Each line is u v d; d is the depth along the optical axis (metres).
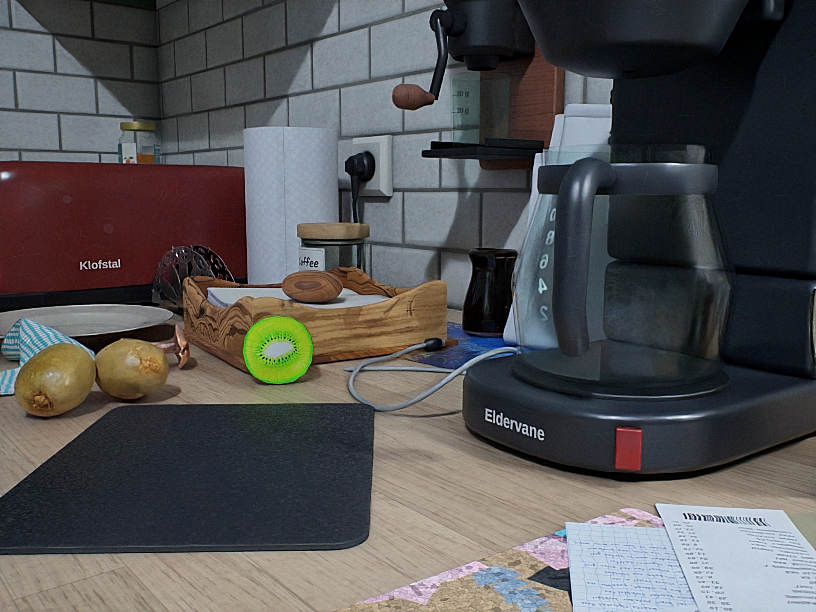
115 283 0.977
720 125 0.502
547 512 0.368
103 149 1.612
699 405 0.414
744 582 0.295
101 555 0.323
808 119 0.456
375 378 0.629
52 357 0.510
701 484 0.403
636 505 0.376
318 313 0.679
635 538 0.334
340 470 0.413
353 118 1.124
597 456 0.405
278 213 0.982
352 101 1.122
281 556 0.323
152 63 1.655
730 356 0.510
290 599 0.289
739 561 0.312
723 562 0.311
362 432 0.478
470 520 0.359
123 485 0.392
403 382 0.616
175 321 0.899
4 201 0.892
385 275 1.097
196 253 0.887
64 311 0.860
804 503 0.379
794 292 0.471
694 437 0.402
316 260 0.925
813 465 0.432
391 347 0.721
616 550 0.323
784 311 0.477
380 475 0.415
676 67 0.444
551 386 0.442
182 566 0.314
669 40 0.410
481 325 0.792
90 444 0.455
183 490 0.385
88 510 0.361
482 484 0.403
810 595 0.284
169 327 0.860
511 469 0.424
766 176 0.479
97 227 0.955
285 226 0.984
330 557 0.322
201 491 0.384
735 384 0.459
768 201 0.480
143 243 0.995
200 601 0.287
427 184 1.009
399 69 1.033
